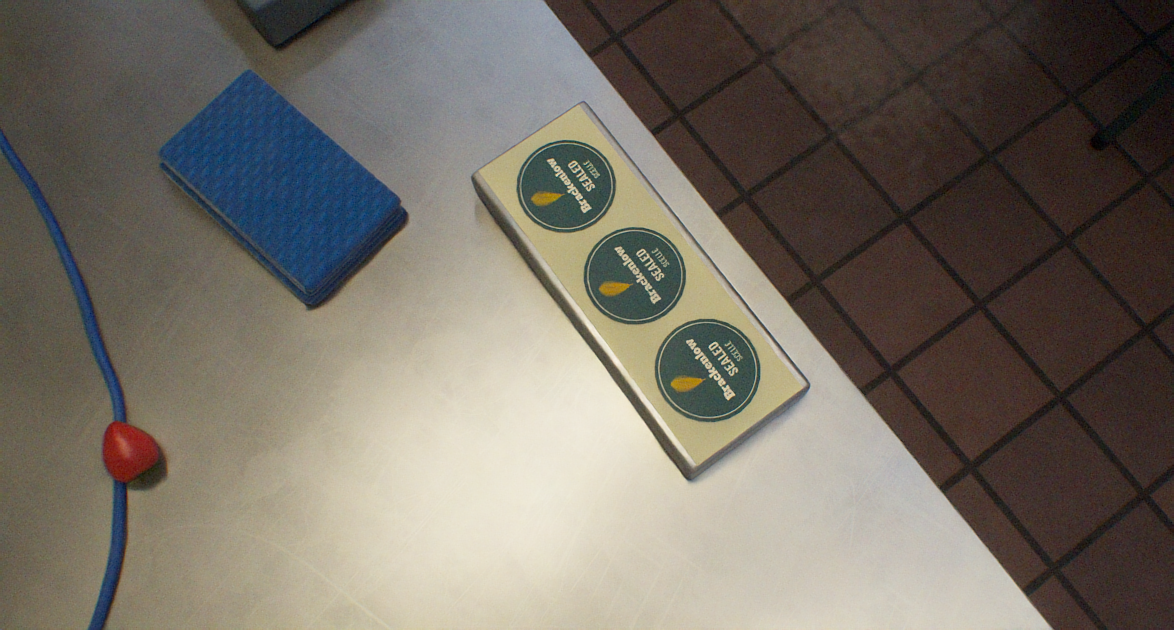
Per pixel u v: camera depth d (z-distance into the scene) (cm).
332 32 57.6
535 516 49.7
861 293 146.9
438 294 53.1
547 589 48.8
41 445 51.3
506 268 53.4
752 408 48.7
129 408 51.7
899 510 49.5
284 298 53.2
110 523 50.1
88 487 50.6
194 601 49.0
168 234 54.3
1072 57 156.9
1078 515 137.5
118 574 49.4
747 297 52.7
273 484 50.5
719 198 151.5
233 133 53.5
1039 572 135.5
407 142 55.6
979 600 48.2
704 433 48.4
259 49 57.4
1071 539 136.6
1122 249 148.0
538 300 52.9
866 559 48.9
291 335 52.6
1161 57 156.6
